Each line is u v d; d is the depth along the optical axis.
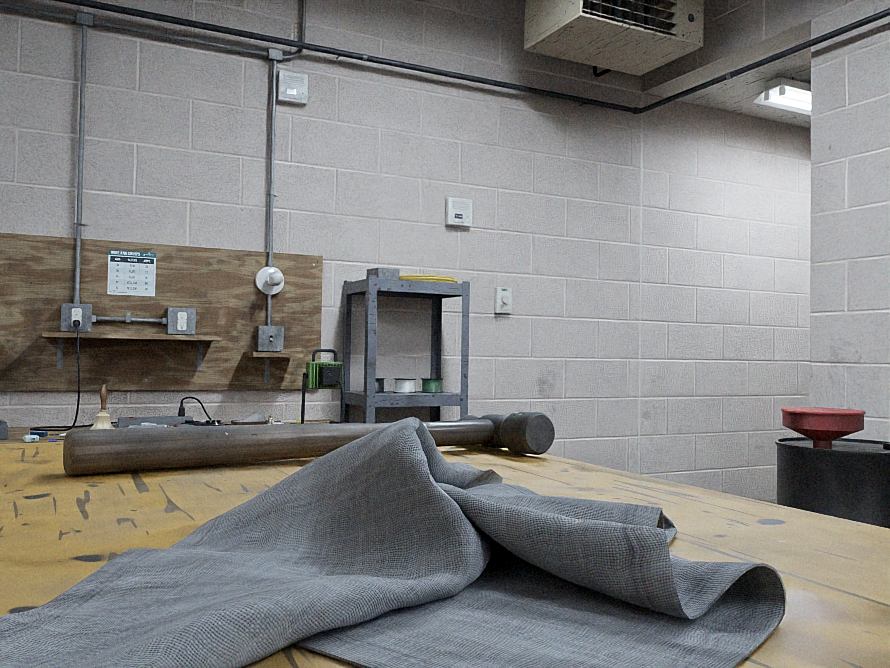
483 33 3.772
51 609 0.209
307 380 2.978
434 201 3.639
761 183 4.602
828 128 3.181
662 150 4.264
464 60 3.722
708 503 0.386
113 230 3.018
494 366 3.772
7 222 2.858
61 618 0.203
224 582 0.218
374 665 0.176
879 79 2.989
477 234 3.738
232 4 3.236
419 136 3.610
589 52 3.527
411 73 3.596
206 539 0.280
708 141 4.417
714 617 0.213
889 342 2.925
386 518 0.250
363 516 0.255
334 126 3.426
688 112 4.354
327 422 3.230
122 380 3.007
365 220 3.483
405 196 3.573
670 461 4.254
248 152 3.255
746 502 0.401
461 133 3.709
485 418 0.591
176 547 0.275
